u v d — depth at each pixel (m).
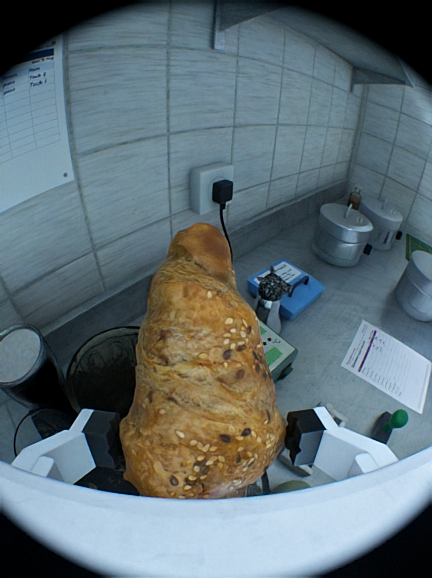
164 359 0.084
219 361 0.084
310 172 0.756
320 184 0.856
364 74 0.574
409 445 0.318
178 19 0.227
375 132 0.799
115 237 0.408
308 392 0.414
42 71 0.173
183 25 0.239
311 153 0.698
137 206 0.405
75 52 0.186
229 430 0.073
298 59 0.425
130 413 0.088
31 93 0.184
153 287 0.098
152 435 0.075
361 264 0.684
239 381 0.082
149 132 0.339
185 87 0.325
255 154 0.533
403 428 0.345
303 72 0.464
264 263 0.660
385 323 0.526
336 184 0.914
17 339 0.260
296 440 0.083
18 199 0.253
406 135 0.703
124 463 0.316
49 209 0.298
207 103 0.372
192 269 0.097
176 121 0.358
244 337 0.091
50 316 0.385
